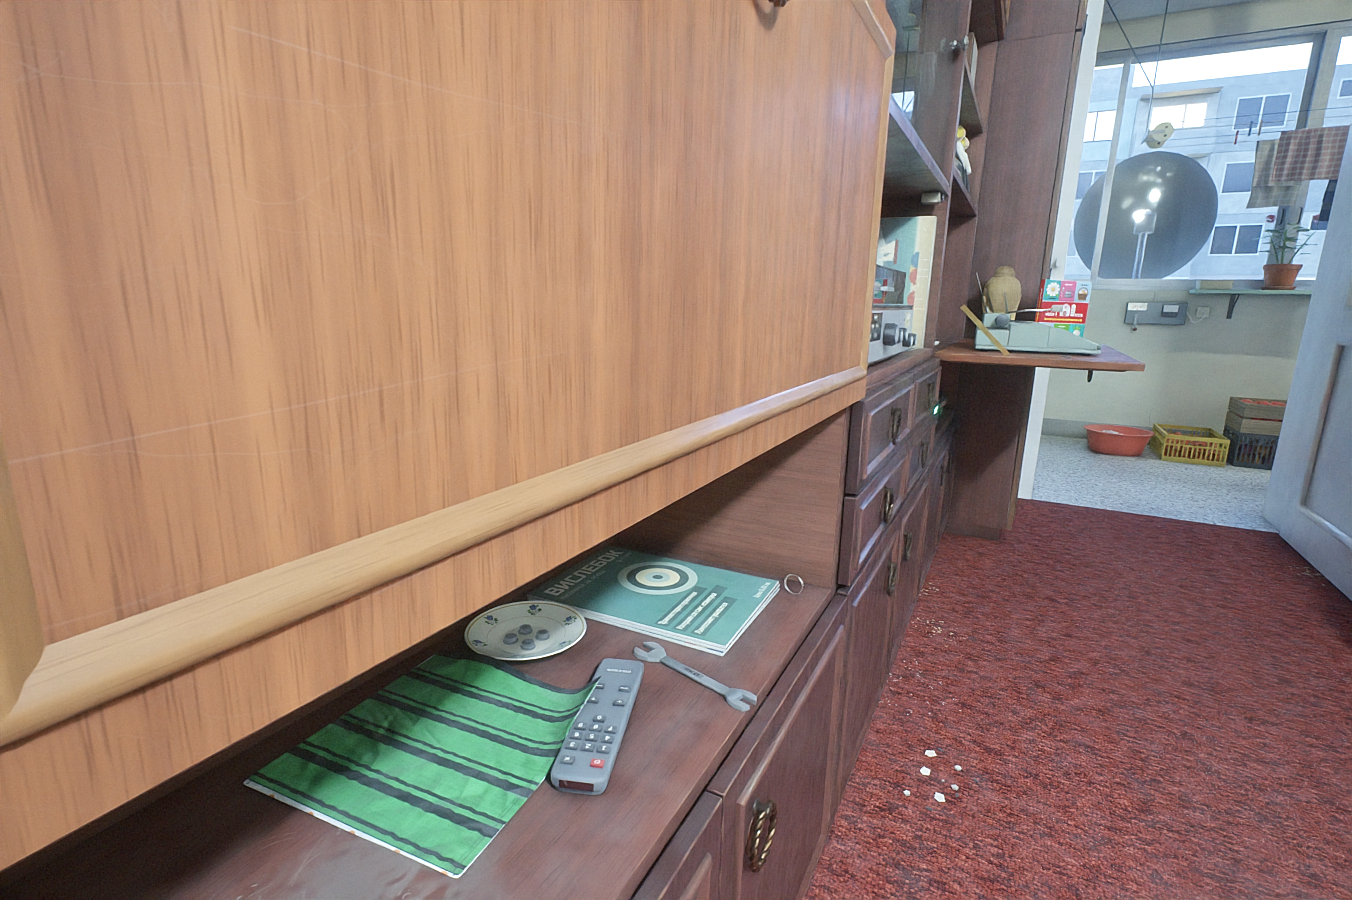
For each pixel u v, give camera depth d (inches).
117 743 6.17
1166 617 75.68
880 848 42.74
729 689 26.80
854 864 41.48
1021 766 50.64
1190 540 101.20
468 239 9.22
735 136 16.61
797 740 30.62
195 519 6.53
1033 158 88.21
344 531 8.04
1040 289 83.85
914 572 67.86
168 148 5.95
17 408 5.26
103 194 5.58
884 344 44.03
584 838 19.53
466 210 9.13
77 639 5.78
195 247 6.24
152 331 6.02
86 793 6.00
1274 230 148.39
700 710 25.74
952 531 102.12
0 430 5.19
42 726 5.50
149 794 20.51
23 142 5.11
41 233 5.26
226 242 6.47
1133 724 56.04
